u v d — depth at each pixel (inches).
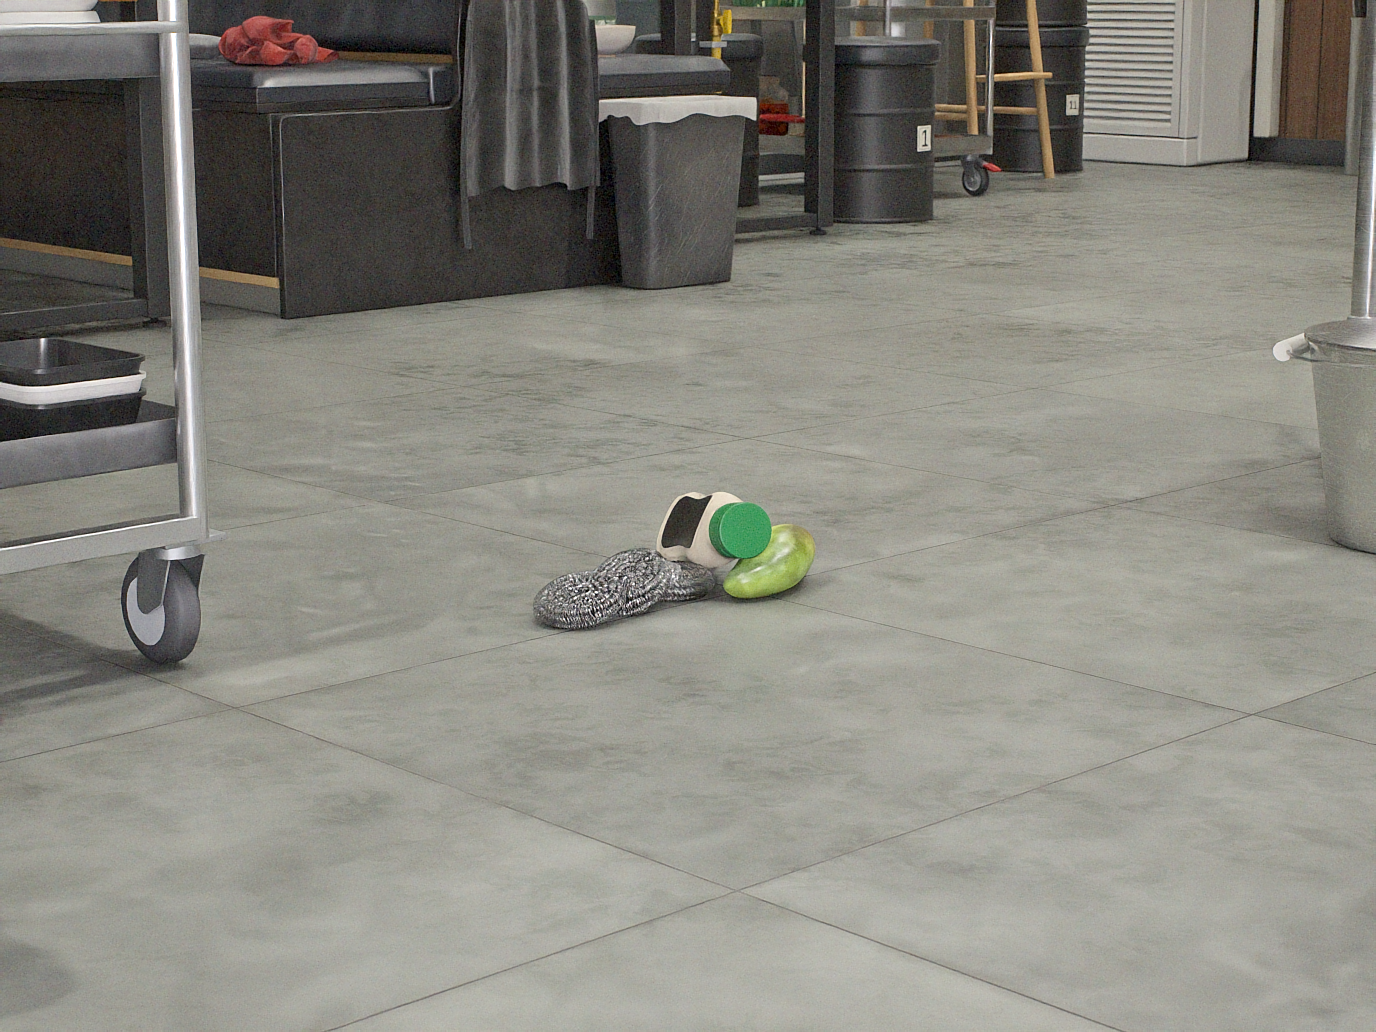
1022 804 73.97
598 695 85.21
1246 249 222.73
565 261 195.07
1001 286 196.58
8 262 208.10
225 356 161.01
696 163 194.50
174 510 114.72
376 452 128.59
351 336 169.84
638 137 191.63
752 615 95.81
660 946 63.20
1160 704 84.08
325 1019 58.81
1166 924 64.62
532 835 71.36
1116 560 104.72
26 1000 59.92
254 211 178.70
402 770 77.20
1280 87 323.68
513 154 188.67
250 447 129.99
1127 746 79.51
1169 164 318.90
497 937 63.80
